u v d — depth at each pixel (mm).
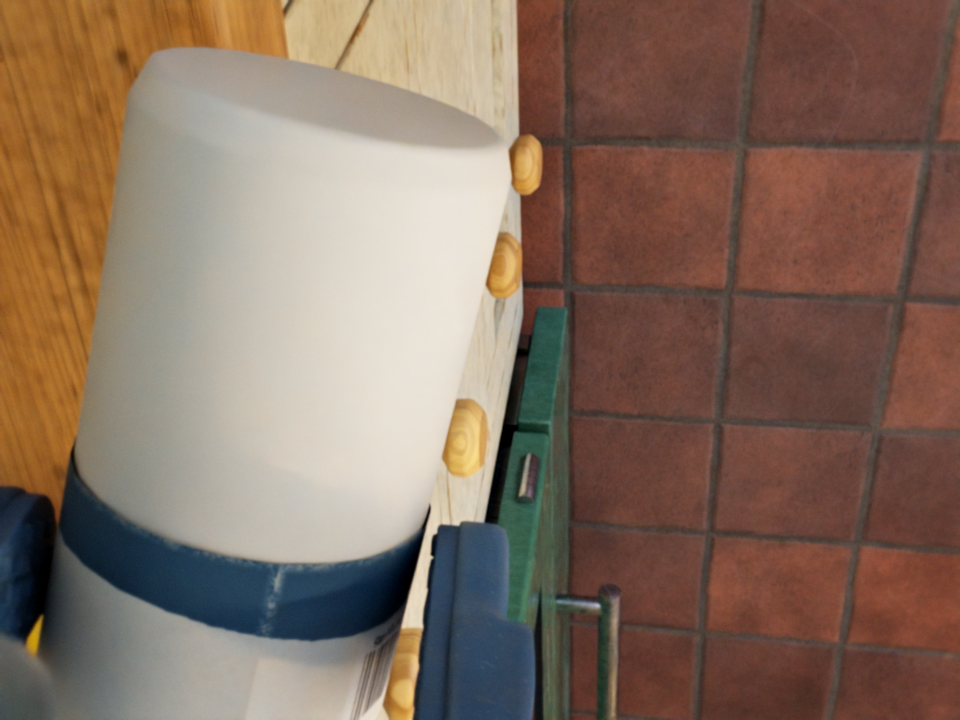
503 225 1057
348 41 502
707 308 1334
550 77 1213
